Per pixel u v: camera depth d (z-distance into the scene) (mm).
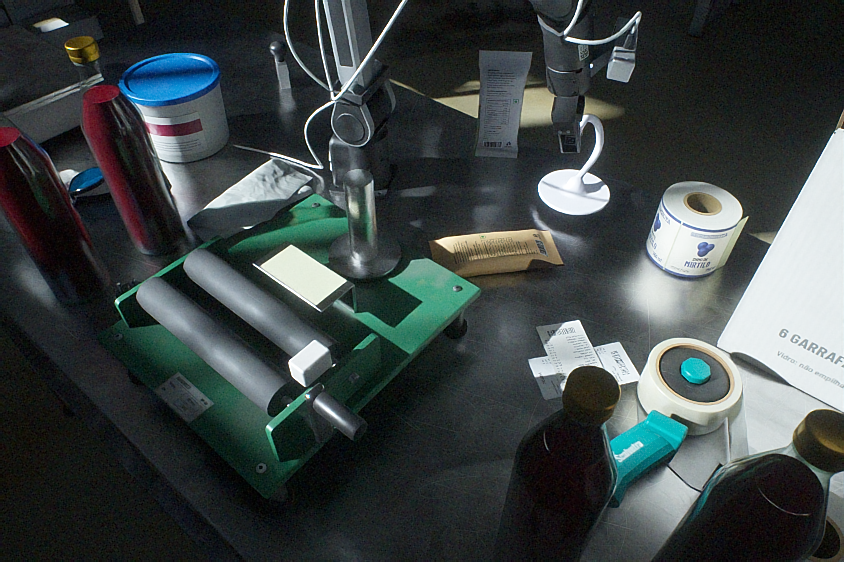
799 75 3028
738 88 2940
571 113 744
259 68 1253
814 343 669
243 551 590
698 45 3251
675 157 2549
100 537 1470
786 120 2745
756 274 669
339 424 495
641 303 810
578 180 916
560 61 728
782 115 2774
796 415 694
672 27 3401
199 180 994
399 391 715
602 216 932
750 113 2785
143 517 1504
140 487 1557
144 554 1443
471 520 611
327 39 3298
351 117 862
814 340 668
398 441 671
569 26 671
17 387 1765
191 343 621
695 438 671
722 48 3227
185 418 604
